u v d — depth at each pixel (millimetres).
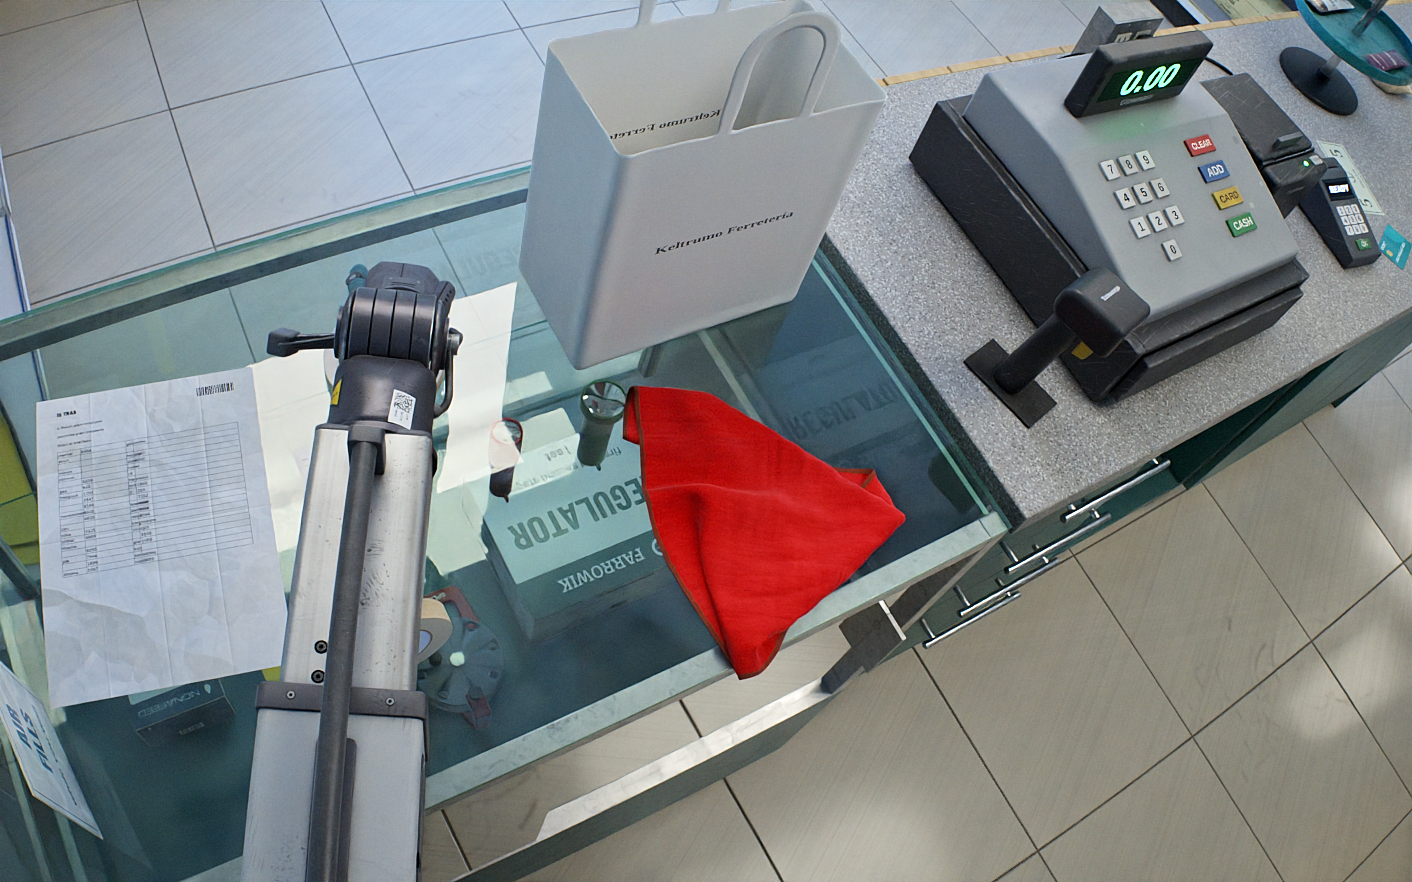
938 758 1940
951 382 1156
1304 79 1701
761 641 932
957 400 1145
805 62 1004
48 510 854
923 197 1299
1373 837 2045
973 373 1170
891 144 1337
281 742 547
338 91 2453
